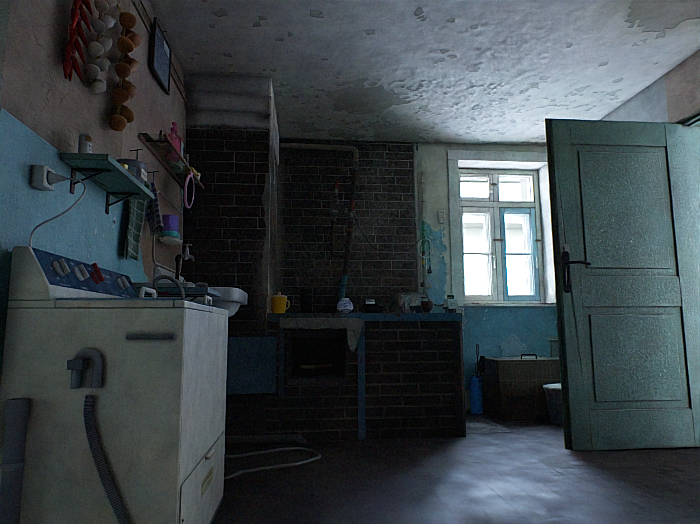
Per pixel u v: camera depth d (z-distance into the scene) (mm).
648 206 3015
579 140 3028
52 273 1347
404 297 3869
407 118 3903
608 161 3032
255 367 3064
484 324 4235
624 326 2898
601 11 2590
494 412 3863
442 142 4415
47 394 1251
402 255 4254
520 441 3033
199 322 1494
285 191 4235
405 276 4231
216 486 1786
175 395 1279
